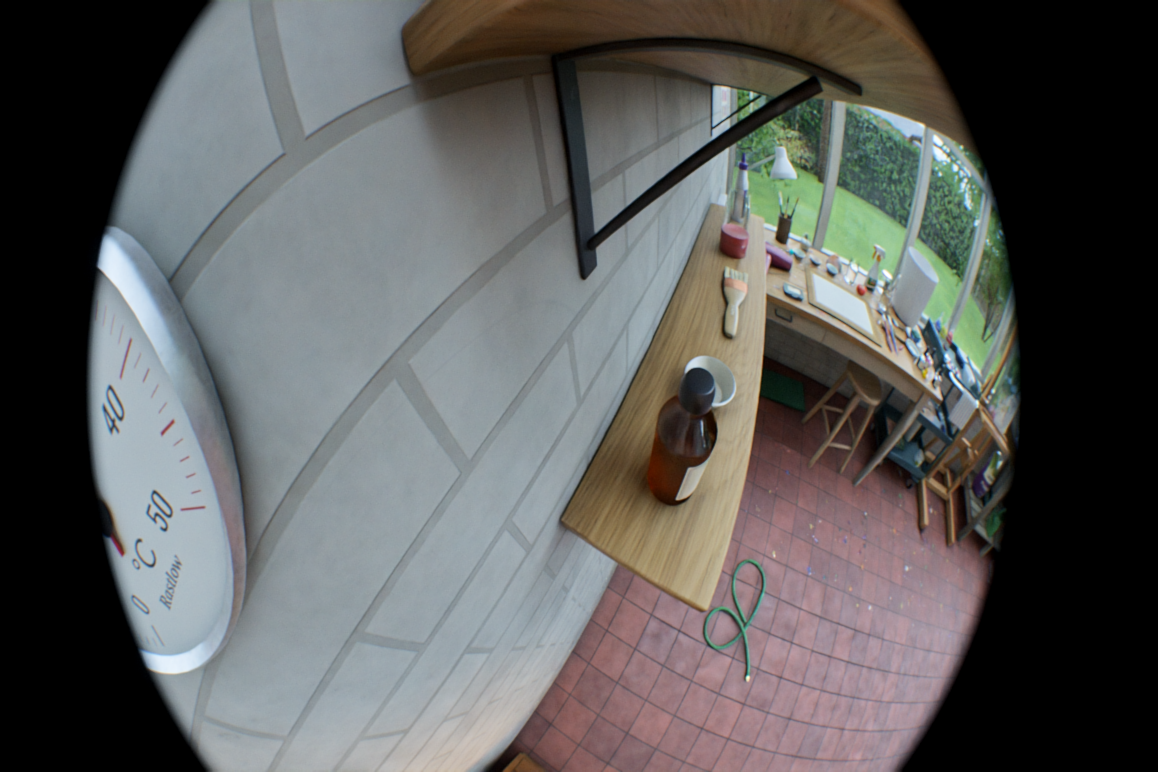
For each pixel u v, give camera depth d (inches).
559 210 6.26
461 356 5.14
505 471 7.50
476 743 14.30
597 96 5.94
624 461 13.02
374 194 2.89
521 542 9.65
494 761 26.60
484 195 4.42
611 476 12.73
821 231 39.24
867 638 20.01
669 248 15.87
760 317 16.60
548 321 7.24
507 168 4.61
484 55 2.85
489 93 3.65
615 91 6.50
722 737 24.11
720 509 10.61
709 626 36.83
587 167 6.31
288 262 2.20
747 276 18.84
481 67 3.30
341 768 3.32
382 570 4.57
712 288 19.23
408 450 4.62
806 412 53.98
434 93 2.93
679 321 17.76
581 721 32.18
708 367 14.30
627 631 40.18
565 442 10.33
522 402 7.28
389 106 2.52
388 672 5.10
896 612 17.77
